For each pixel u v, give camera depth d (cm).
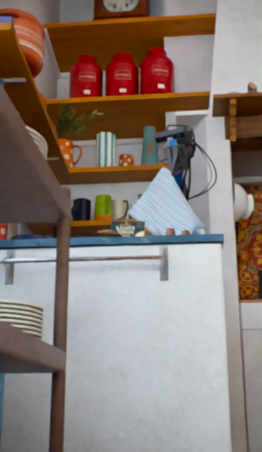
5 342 86.3
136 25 388.3
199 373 169.6
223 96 293.3
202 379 169.0
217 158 305.2
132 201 356.9
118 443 166.1
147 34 397.5
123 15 391.1
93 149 422.6
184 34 397.5
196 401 167.4
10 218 134.4
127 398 169.5
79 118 356.2
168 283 178.1
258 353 274.7
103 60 426.3
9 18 223.0
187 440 164.6
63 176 351.3
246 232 354.3
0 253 186.1
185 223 214.3
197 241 179.9
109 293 179.0
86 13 457.3
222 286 176.5
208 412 166.2
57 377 123.8
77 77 378.1
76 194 361.8
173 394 168.6
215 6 404.2
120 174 348.6
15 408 171.7
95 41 404.8
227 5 346.2
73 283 181.0
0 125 91.6
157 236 181.5
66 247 132.5
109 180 357.3
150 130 352.7
